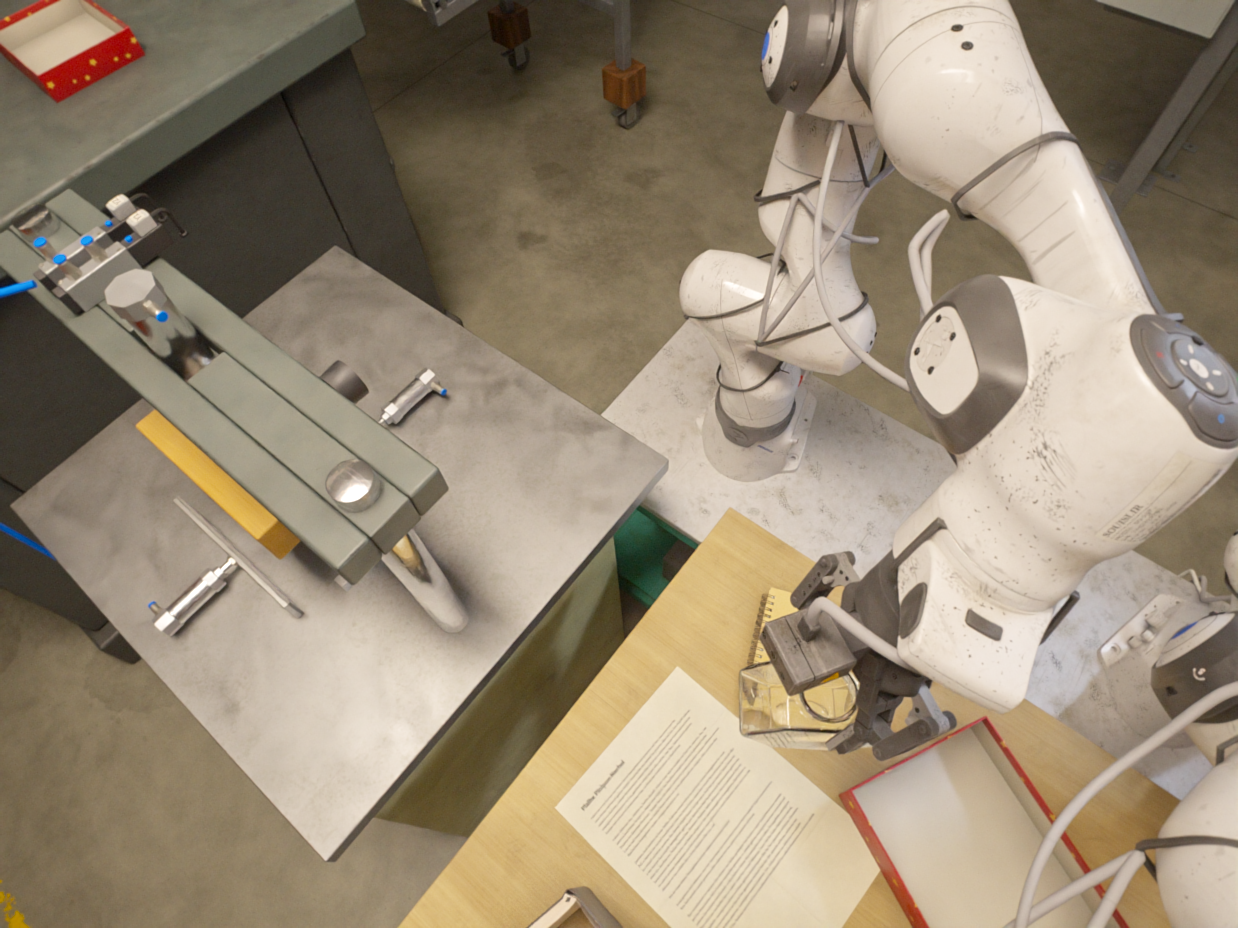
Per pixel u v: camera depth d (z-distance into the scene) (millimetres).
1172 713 537
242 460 630
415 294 1983
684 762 824
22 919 1536
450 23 3189
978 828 771
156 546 972
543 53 3035
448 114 2859
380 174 1670
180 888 1556
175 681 878
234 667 884
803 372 1301
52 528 993
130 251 733
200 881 1561
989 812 779
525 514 968
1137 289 458
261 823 1615
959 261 2341
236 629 908
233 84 1255
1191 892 383
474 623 897
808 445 1226
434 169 2697
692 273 933
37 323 1241
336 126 1510
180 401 665
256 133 1379
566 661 1340
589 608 1272
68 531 990
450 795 1202
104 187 1176
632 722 848
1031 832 767
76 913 1539
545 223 2522
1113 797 780
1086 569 372
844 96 651
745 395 1027
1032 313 383
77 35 1335
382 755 825
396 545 667
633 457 1003
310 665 881
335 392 661
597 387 2164
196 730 1725
